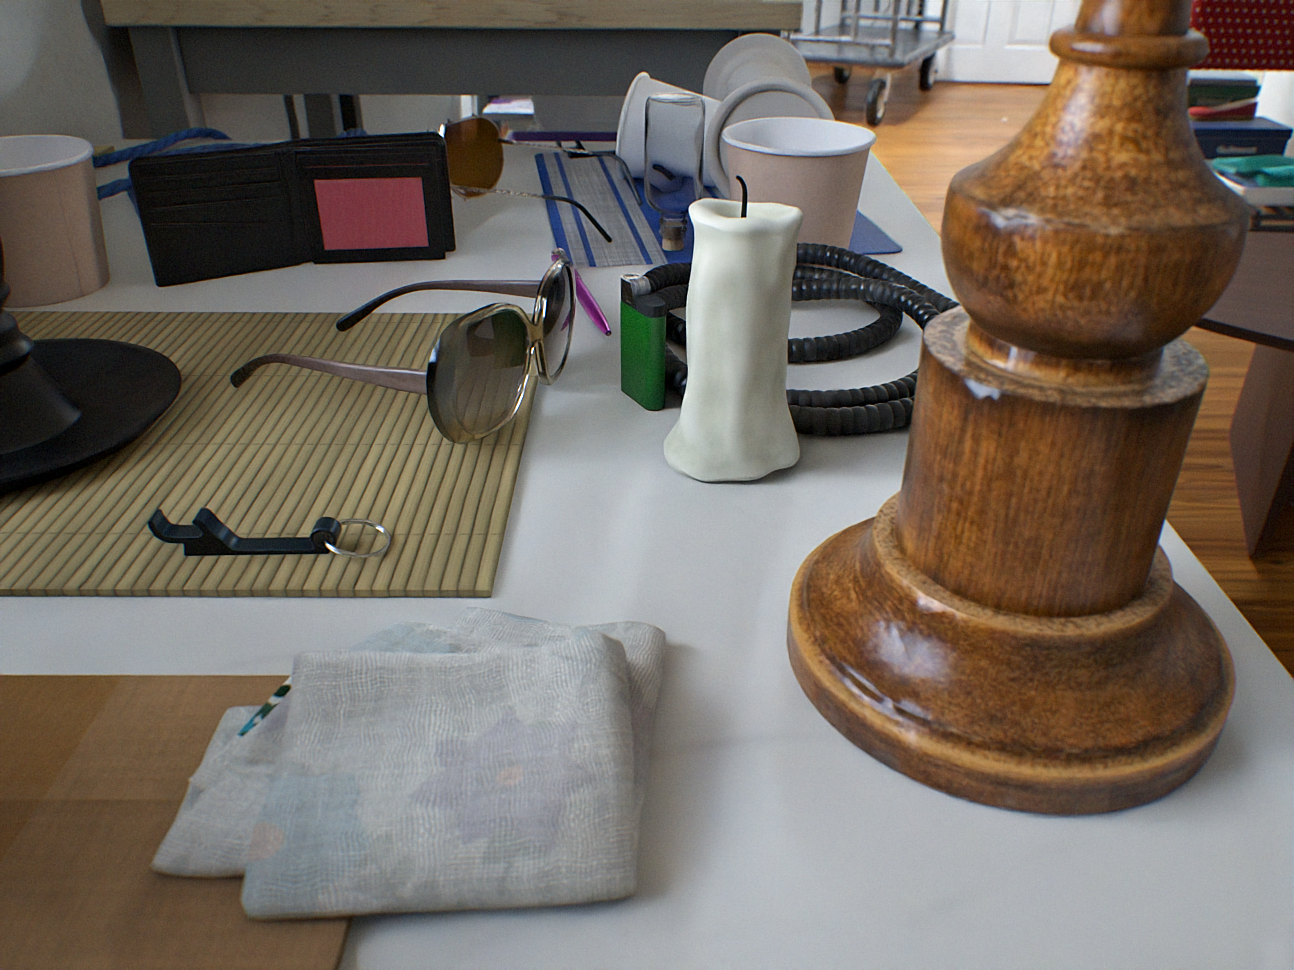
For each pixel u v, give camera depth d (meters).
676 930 0.262
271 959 0.249
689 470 0.453
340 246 0.698
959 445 0.289
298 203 0.682
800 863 0.280
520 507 0.436
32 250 0.614
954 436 0.289
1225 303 1.648
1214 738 0.304
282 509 0.426
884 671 0.312
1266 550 1.709
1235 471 1.986
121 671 0.345
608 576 0.394
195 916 0.260
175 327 0.594
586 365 0.562
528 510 0.434
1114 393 0.271
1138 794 0.293
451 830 0.262
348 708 0.304
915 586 0.311
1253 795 0.302
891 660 0.312
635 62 1.099
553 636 0.357
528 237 0.757
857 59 4.619
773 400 0.441
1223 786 0.305
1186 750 0.295
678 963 0.254
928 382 0.297
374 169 0.675
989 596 0.300
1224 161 3.190
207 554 0.397
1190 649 0.317
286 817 0.266
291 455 0.465
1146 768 0.289
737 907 0.268
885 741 0.305
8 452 0.462
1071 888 0.274
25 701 0.326
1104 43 0.244
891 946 0.259
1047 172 0.257
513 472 0.453
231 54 1.093
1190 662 0.313
